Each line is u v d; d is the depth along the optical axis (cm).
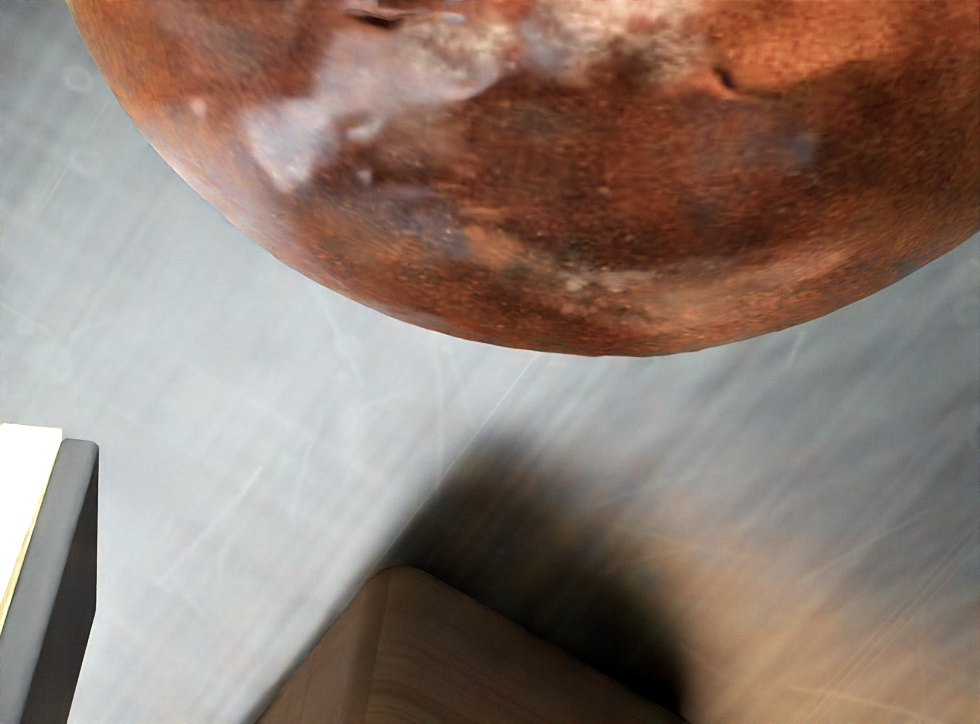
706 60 17.5
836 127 18.1
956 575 26.4
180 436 26.2
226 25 18.2
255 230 20.5
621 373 25.4
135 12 18.9
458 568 26.8
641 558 26.5
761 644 27.0
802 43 17.5
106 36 19.5
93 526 12.4
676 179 18.2
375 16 17.6
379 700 24.3
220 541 26.8
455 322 20.5
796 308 20.3
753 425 25.6
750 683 27.3
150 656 27.7
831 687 27.3
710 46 17.4
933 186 19.0
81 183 24.7
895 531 26.2
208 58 18.6
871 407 25.4
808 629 26.9
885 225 19.2
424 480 26.2
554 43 17.4
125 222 24.9
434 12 17.4
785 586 26.6
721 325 20.2
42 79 24.1
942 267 24.5
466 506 26.4
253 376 25.7
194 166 20.1
